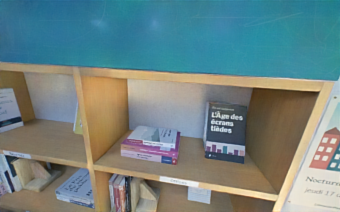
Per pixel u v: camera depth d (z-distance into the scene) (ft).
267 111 1.318
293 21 0.728
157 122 1.989
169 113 1.918
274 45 0.774
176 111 1.892
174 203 1.910
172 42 0.853
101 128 1.374
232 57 0.825
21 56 1.052
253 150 1.507
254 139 1.507
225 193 2.120
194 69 0.880
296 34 0.743
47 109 2.237
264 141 1.322
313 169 1.863
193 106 1.832
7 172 1.847
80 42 0.946
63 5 0.890
